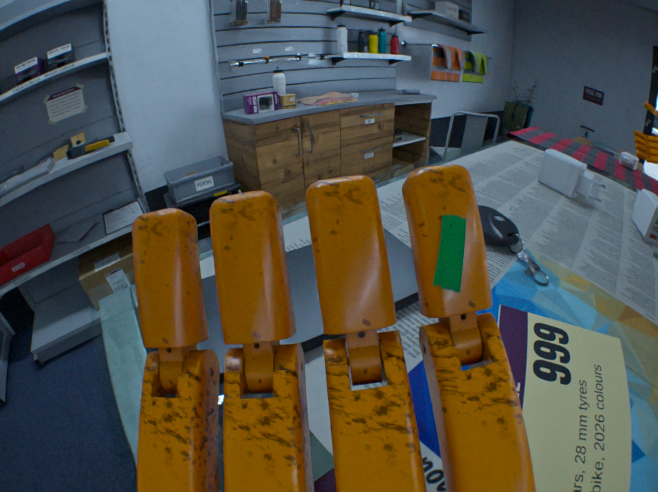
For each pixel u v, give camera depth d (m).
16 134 0.903
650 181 0.400
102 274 1.248
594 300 0.161
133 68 1.214
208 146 1.721
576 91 3.054
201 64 1.443
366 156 1.986
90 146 0.982
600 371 0.114
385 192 0.304
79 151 0.976
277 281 0.055
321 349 0.152
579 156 0.468
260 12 1.455
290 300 0.060
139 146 1.445
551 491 0.073
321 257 0.054
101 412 0.965
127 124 1.343
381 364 0.055
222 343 0.144
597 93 2.781
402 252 0.203
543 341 0.139
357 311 0.052
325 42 1.810
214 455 0.050
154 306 0.055
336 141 1.771
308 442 0.050
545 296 0.171
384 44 1.974
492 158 0.407
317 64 1.866
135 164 1.425
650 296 0.153
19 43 0.681
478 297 0.051
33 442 0.738
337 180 0.055
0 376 0.892
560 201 0.290
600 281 0.176
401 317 0.168
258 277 0.054
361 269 0.053
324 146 1.733
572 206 0.280
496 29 3.055
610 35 2.131
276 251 0.056
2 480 0.492
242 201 0.055
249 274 0.054
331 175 1.872
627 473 0.062
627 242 0.217
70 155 0.971
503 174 0.352
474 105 3.449
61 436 0.817
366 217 0.054
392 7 1.963
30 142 0.982
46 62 0.853
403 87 2.518
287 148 1.583
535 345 0.138
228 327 0.054
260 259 0.054
